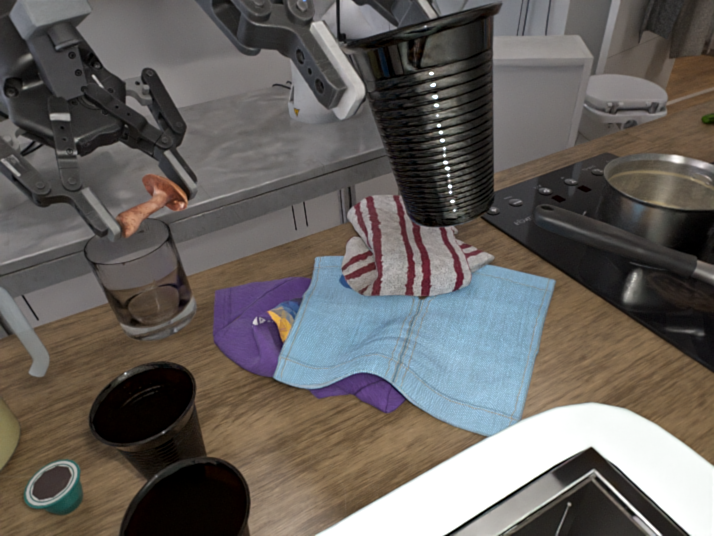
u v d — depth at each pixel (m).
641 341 0.459
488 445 0.179
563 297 0.515
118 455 0.396
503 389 0.420
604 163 0.741
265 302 0.522
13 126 0.335
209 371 0.462
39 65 0.325
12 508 0.365
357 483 0.365
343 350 0.455
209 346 0.489
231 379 0.453
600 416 0.186
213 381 0.452
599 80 2.315
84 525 0.352
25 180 0.323
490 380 0.429
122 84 0.376
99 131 0.357
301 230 1.722
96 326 0.523
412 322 0.472
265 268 0.588
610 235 0.478
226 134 0.904
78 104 0.354
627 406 0.404
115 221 0.345
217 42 1.277
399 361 0.416
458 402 0.413
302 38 0.209
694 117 0.873
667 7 2.414
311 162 0.784
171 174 0.385
